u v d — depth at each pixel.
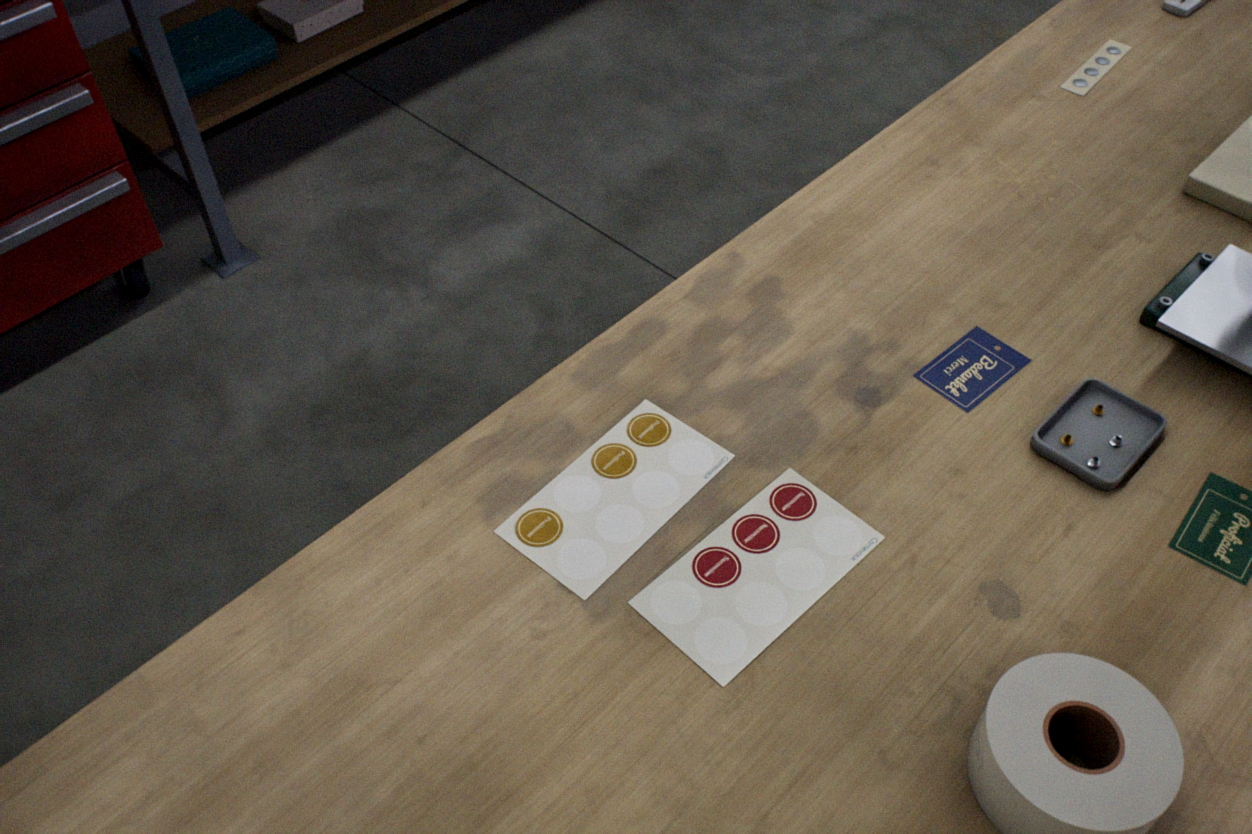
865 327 0.962
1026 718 0.668
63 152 1.967
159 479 2.021
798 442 0.880
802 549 0.813
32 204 1.977
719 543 0.817
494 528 0.830
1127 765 0.648
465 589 0.796
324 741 0.723
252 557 1.907
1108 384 0.914
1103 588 0.788
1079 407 0.895
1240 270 0.927
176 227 2.484
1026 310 0.972
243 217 2.503
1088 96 1.181
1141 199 1.068
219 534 1.940
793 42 2.940
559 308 2.295
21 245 2.001
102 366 2.208
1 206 1.938
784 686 0.743
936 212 1.061
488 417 0.902
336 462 2.040
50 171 1.968
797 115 2.725
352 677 0.752
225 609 0.789
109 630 1.819
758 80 2.827
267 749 0.720
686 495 0.846
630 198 2.526
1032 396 0.907
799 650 0.760
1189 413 0.893
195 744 0.723
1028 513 0.832
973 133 1.142
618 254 2.402
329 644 0.769
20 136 1.898
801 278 1.003
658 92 2.799
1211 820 0.680
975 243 1.031
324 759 0.715
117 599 1.857
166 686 0.750
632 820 0.686
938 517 0.830
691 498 0.846
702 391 0.916
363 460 2.042
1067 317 0.966
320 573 0.807
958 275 1.003
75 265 2.098
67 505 1.986
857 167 1.108
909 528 0.824
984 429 0.885
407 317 2.285
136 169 2.626
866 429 0.887
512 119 2.733
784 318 0.970
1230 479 0.849
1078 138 1.133
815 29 2.980
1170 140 1.129
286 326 2.274
